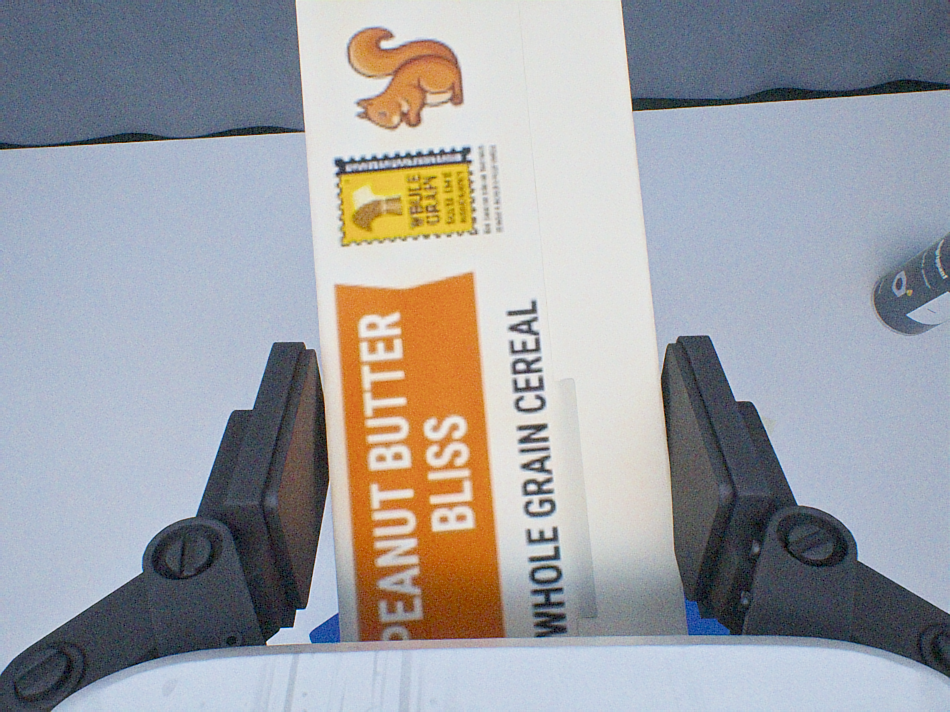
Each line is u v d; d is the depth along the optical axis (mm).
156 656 104
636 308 146
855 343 660
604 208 147
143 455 624
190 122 678
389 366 145
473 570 142
